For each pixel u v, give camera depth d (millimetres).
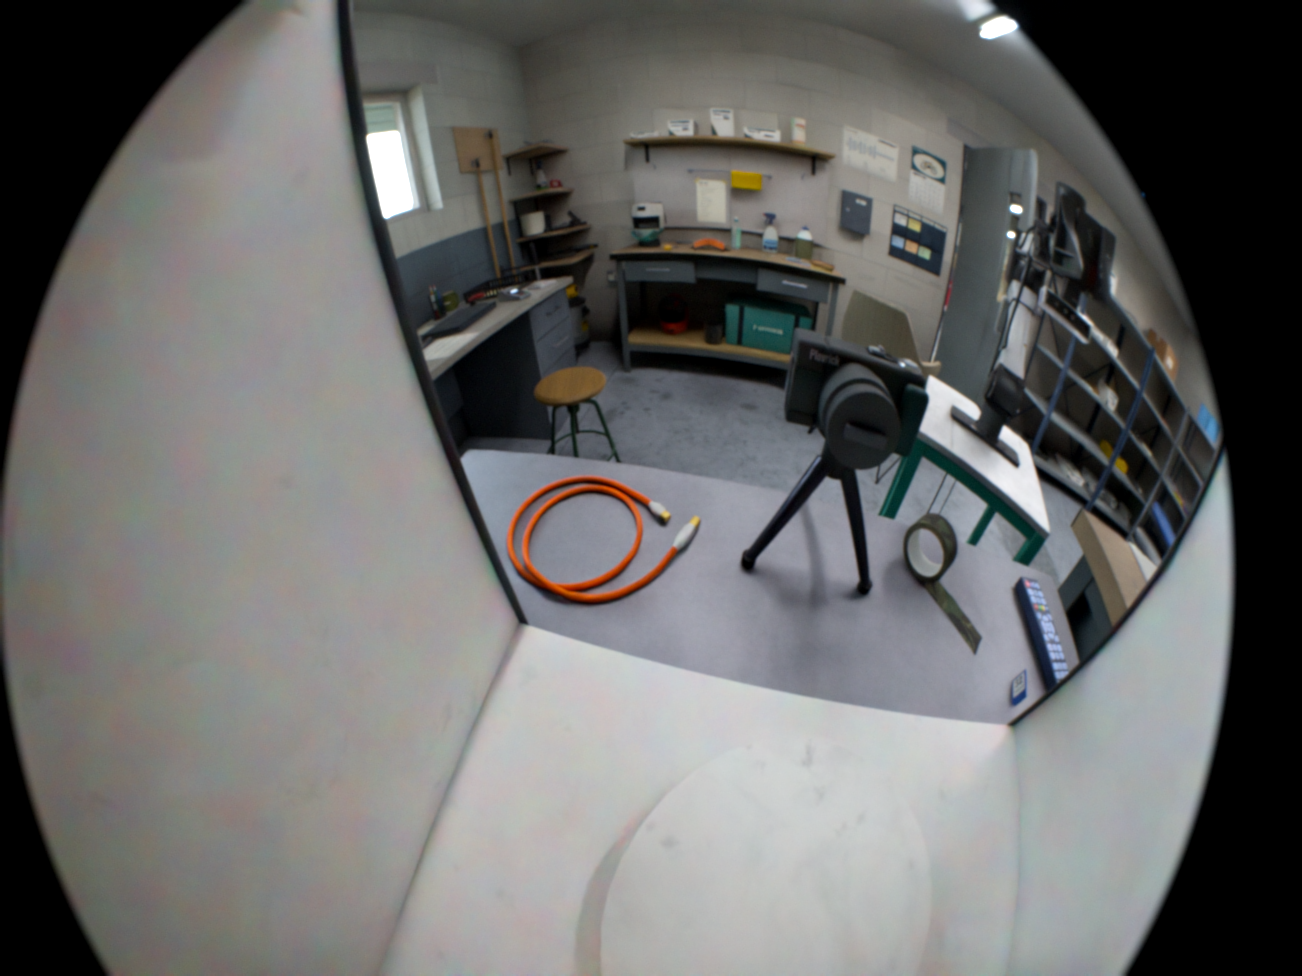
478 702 277
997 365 370
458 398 1932
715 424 1961
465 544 236
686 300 2468
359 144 71
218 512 75
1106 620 159
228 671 83
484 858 210
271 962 64
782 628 302
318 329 100
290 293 80
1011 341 323
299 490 112
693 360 2541
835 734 237
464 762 254
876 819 175
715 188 1743
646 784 237
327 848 127
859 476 1622
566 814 229
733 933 153
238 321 63
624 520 399
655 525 390
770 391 2187
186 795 53
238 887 65
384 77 566
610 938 160
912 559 316
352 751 152
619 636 316
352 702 153
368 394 137
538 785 242
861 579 303
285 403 96
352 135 66
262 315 72
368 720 164
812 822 185
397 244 1210
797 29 607
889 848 160
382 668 174
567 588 345
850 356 200
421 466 184
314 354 102
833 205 1524
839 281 1490
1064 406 1242
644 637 313
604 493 429
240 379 72
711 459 1766
